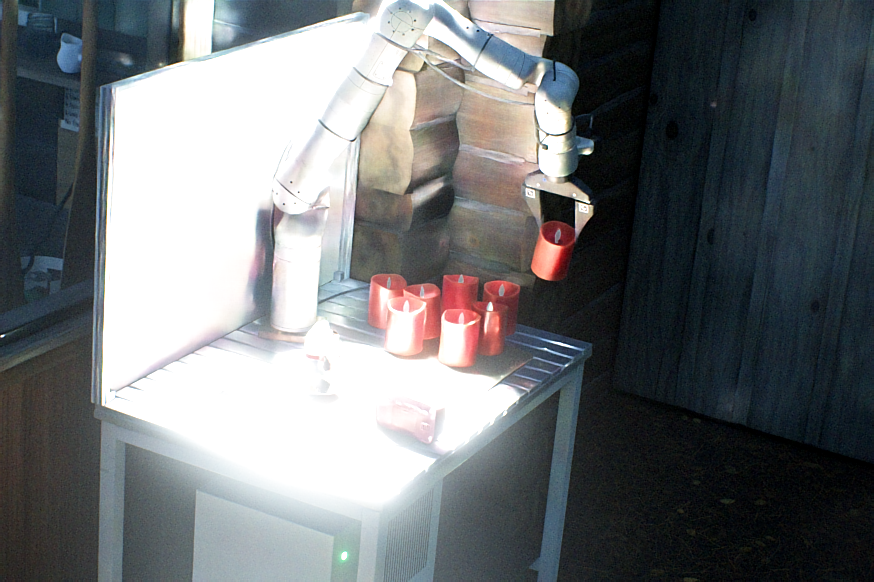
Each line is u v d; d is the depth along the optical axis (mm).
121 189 3271
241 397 3420
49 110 4674
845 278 4976
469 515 4451
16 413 3364
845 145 4894
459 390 3543
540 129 3512
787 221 5032
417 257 4168
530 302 4221
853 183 4897
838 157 4913
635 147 5171
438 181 4184
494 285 3865
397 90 3998
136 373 3451
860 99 4829
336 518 3422
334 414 3388
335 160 3946
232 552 3478
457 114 4184
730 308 5182
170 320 3514
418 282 4224
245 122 3588
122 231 3304
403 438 3317
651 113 5150
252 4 4385
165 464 3837
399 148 4042
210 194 3537
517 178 4153
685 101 5090
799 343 5105
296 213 3694
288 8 4336
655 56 5100
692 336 5249
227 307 3691
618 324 5403
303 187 3592
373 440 3307
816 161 4946
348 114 3512
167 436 3285
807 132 4938
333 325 3809
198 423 3317
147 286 3417
